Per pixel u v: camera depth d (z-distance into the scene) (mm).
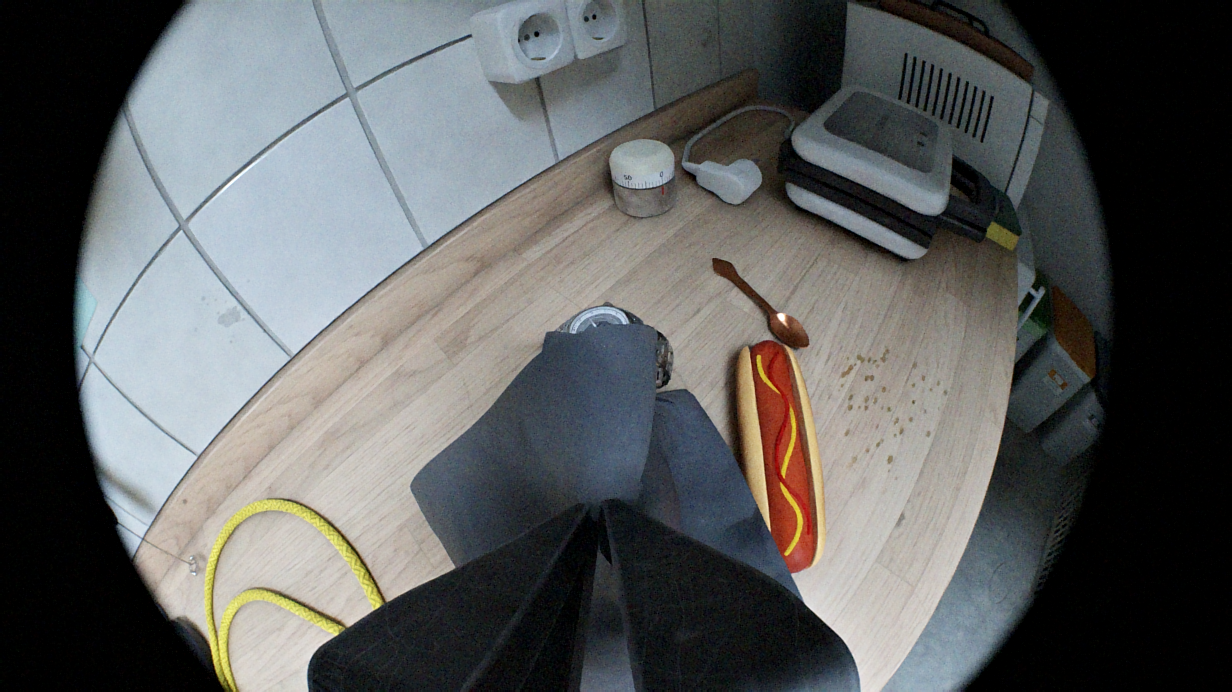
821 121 317
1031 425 789
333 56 190
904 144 282
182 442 206
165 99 105
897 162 265
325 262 265
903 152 273
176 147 131
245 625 168
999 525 688
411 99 249
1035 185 644
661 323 308
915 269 300
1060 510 552
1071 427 586
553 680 51
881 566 168
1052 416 738
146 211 129
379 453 271
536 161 364
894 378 242
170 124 119
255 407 254
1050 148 512
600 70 353
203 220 172
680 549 55
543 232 400
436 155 291
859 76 427
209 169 161
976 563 653
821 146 290
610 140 406
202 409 217
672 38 389
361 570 205
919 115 325
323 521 229
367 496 249
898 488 195
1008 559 592
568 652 57
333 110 211
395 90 236
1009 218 280
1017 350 772
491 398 289
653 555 54
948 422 210
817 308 293
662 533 63
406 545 224
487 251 370
